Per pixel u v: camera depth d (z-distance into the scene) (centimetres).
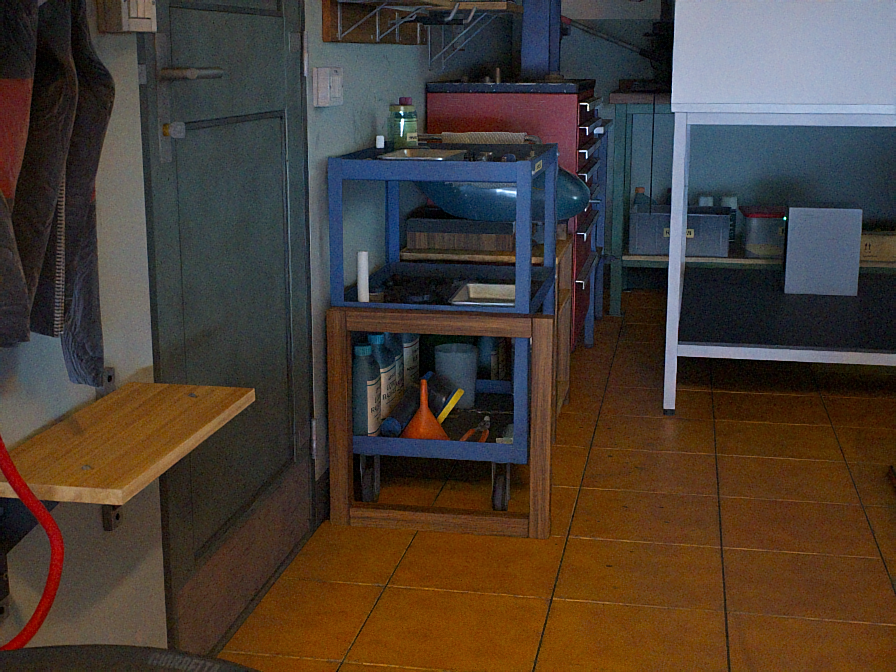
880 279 475.7
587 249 435.6
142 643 195.9
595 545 279.1
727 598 251.9
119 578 186.8
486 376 360.5
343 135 298.3
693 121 359.8
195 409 169.3
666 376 376.9
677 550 276.3
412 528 287.6
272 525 257.9
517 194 272.0
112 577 184.4
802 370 433.9
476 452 286.5
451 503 305.2
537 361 273.9
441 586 257.6
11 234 117.2
